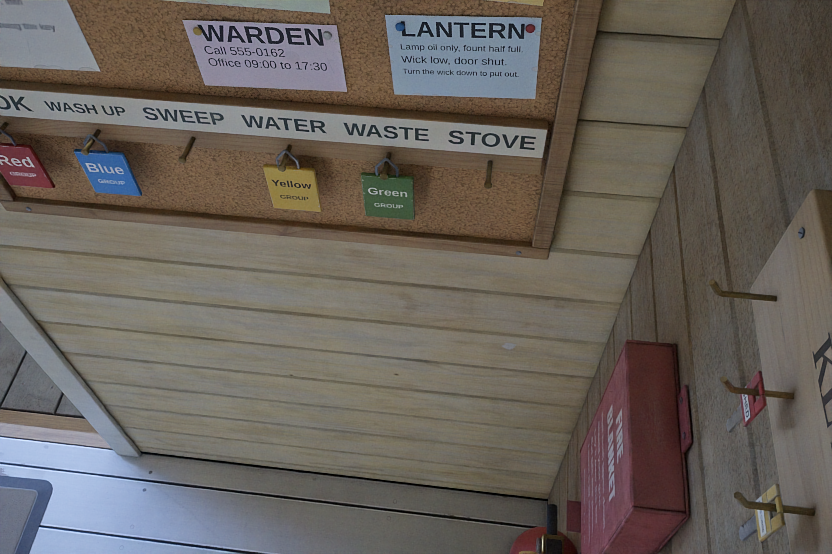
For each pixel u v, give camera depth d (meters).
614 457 0.791
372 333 1.269
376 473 1.811
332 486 1.832
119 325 1.359
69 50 0.827
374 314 1.219
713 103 0.736
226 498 1.819
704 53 0.744
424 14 0.734
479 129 0.826
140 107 0.864
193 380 1.508
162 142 0.912
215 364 1.439
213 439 1.758
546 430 1.497
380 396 1.461
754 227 0.593
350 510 1.798
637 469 0.709
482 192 0.931
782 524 0.406
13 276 1.265
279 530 1.773
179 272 1.190
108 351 1.451
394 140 0.856
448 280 1.115
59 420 1.944
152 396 1.600
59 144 0.958
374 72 0.800
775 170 0.563
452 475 1.753
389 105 0.835
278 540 1.760
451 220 0.982
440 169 0.907
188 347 1.395
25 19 0.800
